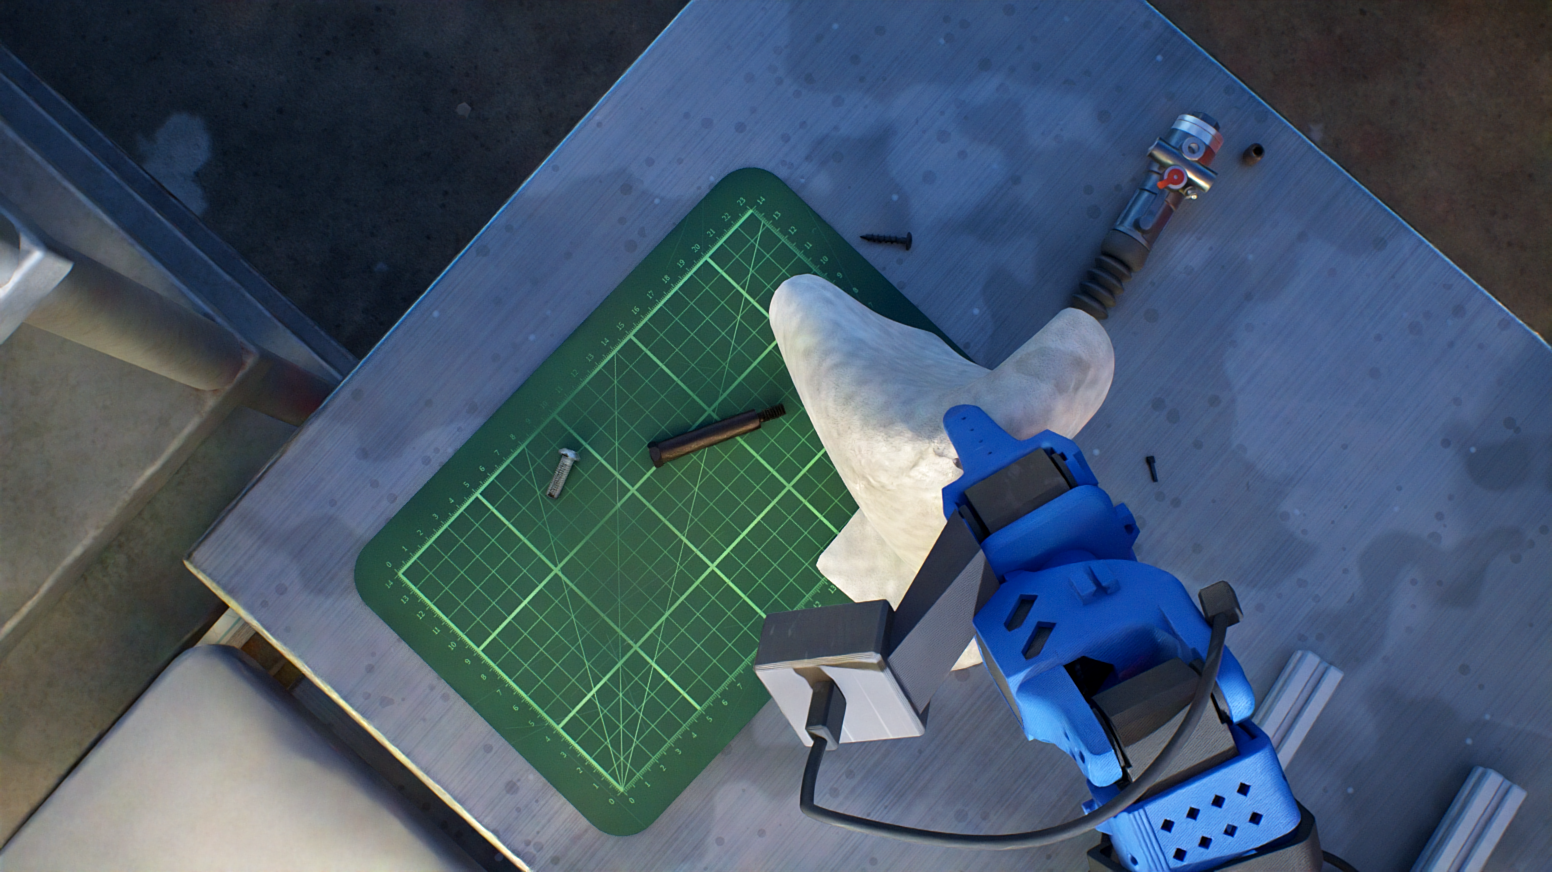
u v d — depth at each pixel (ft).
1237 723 1.865
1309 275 2.922
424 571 2.868
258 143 5.799
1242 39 5.840
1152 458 2.884
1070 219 2.928
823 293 2.648
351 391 2.900
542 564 2.869
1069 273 2.921
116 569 4.052
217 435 4.078
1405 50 5.840
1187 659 1.909
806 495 2.880
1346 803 2.853
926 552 2.587
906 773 2.854
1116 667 1.927
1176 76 2.948
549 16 5.837
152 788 2.948
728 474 2.882
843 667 1.899
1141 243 2.859
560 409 2.890
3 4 5.833
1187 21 5.845
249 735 2.956
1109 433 2.900
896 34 2.952
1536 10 5.852
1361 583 2.882
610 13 5.839
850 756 2.856
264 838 2.945
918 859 2.844
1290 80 5.830
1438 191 5.802
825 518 2.877
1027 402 2.300
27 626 3.057
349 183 5.790
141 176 5.190
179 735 2.955
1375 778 2.857
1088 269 2.880
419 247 5.774
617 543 2.872
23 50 5.821
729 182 2.921
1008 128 2.940
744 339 2.900
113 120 5.803
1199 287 2.920
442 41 5.829
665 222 2.925
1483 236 5.791
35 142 4.130
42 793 4.012
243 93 5.812
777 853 2.843
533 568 2.869
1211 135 2.862
